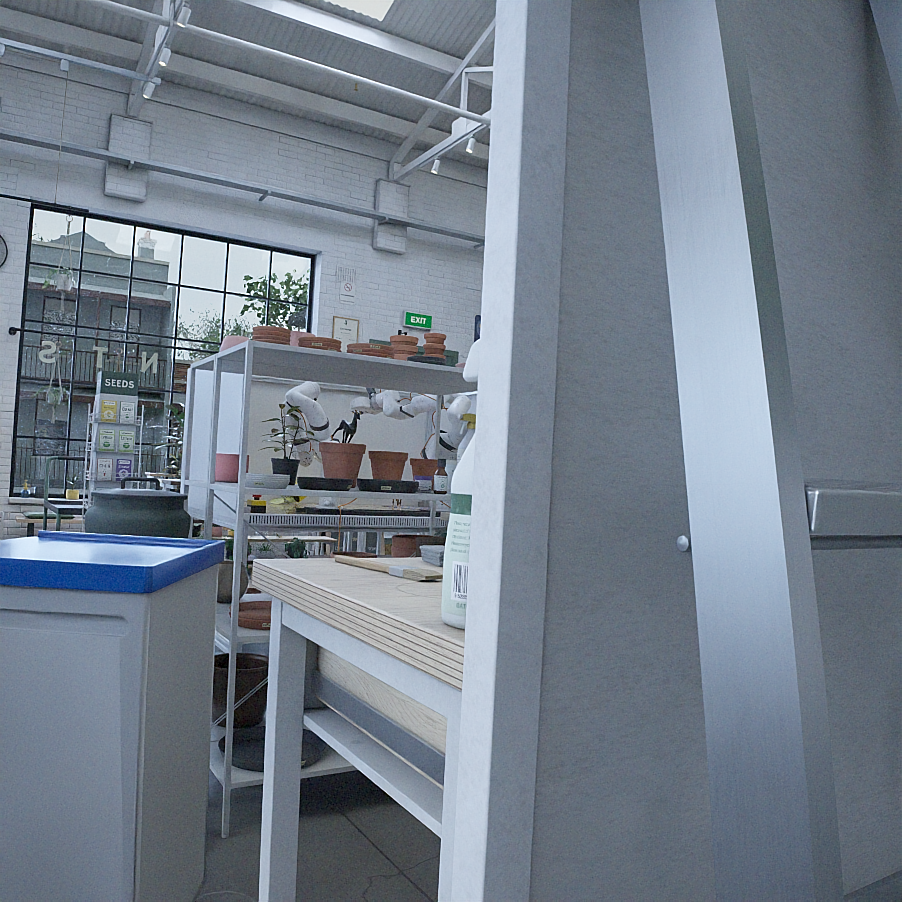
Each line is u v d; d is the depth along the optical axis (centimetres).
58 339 684.9
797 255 67.2
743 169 43.7
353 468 278.9
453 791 58.4
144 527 218.4
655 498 58.4
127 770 128.9
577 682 54.6
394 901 181.9
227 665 270.9
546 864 53.4
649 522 58.1
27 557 141.4
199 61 719.3
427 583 83.6
